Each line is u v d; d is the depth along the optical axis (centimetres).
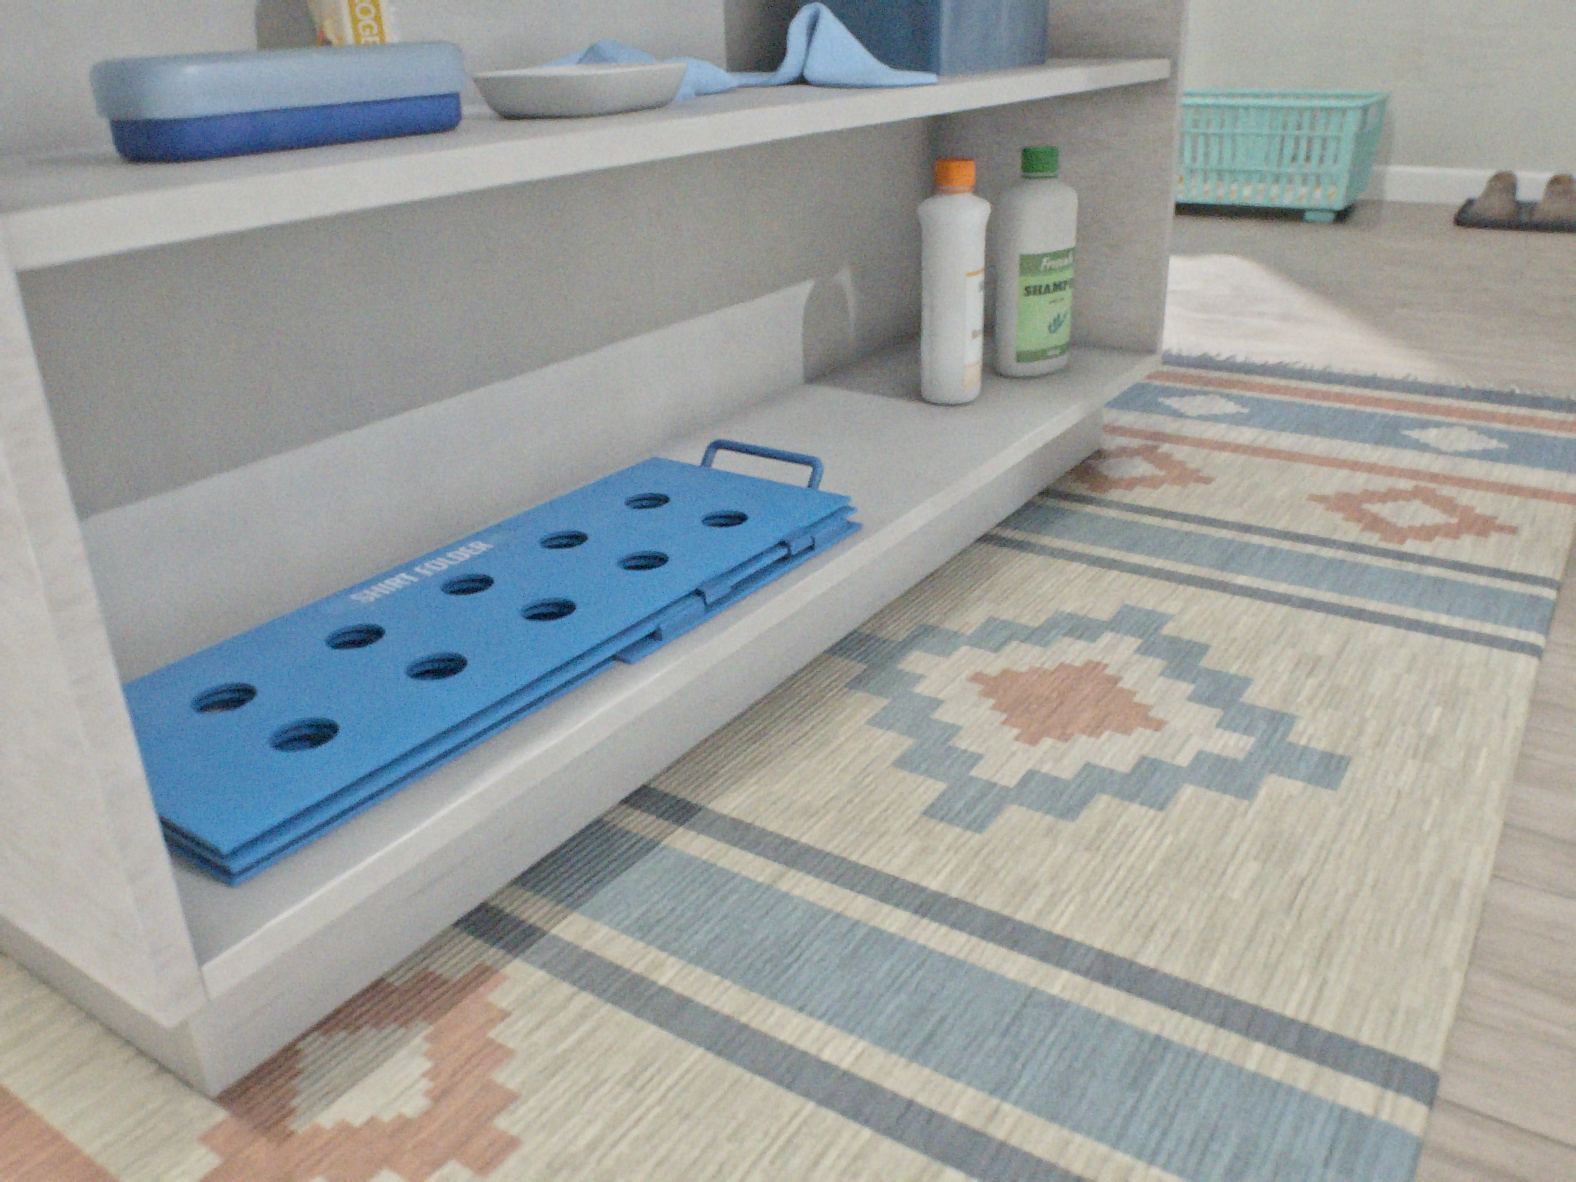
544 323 98.8
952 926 69.6
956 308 117.7
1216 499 127.8
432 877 69.0
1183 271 239.0
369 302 84.9
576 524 90.0
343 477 86.0
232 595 80.6
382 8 72.1
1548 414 150.3
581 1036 62.9
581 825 78.9
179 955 50.6
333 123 59.2
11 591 44.7
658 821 79.7
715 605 81.3
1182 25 124.7
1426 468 134.3
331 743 63.7
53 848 51.1
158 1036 60.5
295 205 49.3
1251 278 231.3
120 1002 61.8
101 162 57.0
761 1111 58.2
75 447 70.4
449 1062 61.5
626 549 85.5
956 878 73.4
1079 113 133.3
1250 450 141.3
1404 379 167.5
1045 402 121.8
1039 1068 60.0
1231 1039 61.2
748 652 90.9
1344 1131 55.8
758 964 67.4
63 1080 60.9
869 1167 55.1
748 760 85.9
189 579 77.9
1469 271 232.4
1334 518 122.1
